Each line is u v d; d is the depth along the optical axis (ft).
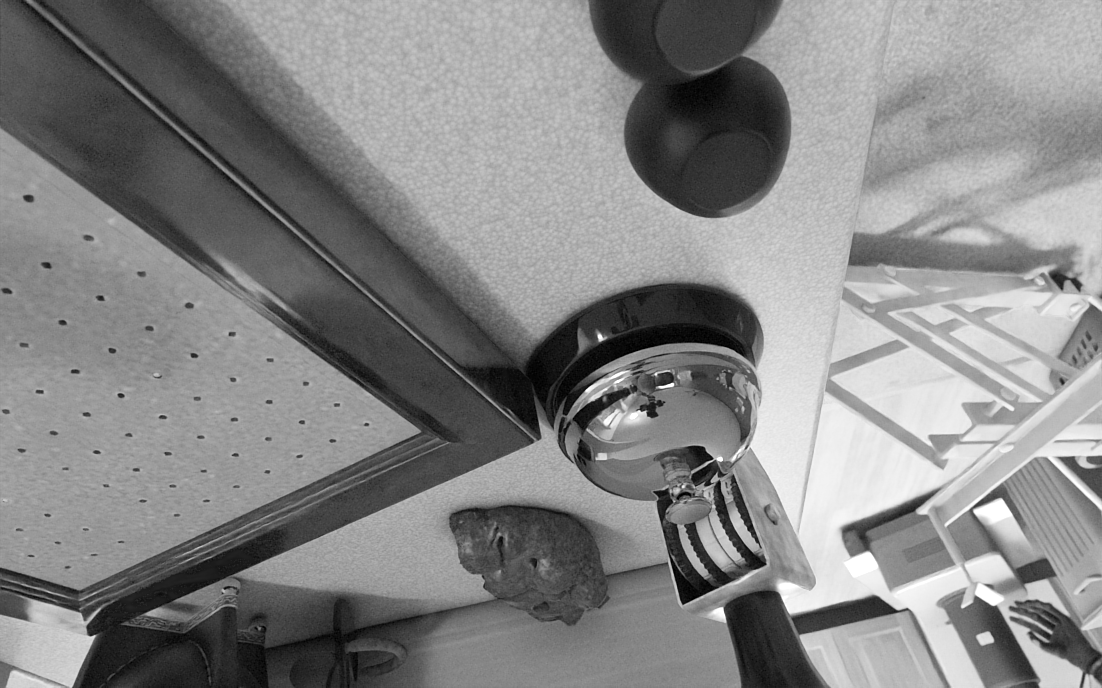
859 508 8.710
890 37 4.009
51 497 0.718
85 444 0.665
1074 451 4.710
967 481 4.737
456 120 0.573
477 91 0.557
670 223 0.690
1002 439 4.392
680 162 0.501
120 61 0.413
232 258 0.514
